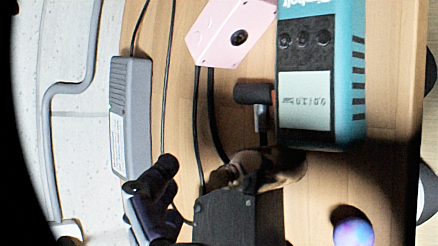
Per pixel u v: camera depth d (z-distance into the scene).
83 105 0.382
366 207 0.293
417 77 0.302
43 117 0.292
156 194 0.143
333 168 0.306
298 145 0.270
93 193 0.376
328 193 0.305
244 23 0.310
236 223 0.269
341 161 0.305
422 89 0.316
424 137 0.662
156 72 0.404
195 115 0.360
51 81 0.322
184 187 0.369
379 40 0.305
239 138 0.343
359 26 0.288
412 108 0.292
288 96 0.272
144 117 0.383
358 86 0.280
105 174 0.409
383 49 0.303
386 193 0.289
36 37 0.293
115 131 0.365
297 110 0.269
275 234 0.270
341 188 0.302
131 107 0.362
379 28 0.306
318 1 0.274
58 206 0.290
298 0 0.280
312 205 0.309
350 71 0.271
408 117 0.291
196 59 0.296
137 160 0.363
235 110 0.348
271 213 0.282
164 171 0.162
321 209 0.306
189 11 0.390
